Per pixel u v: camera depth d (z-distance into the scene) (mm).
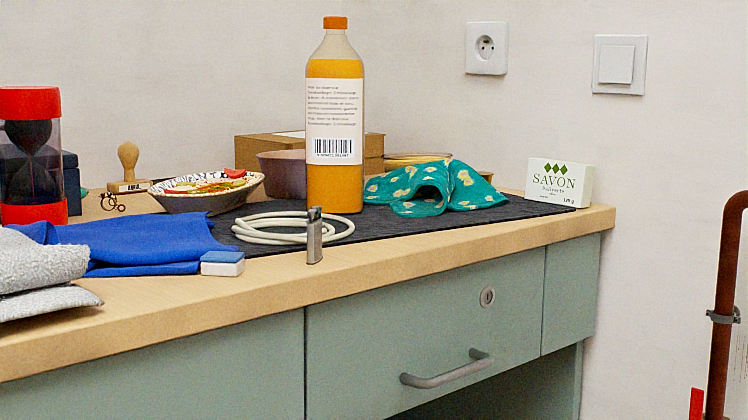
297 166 1200
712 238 1120
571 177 1183
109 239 937
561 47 1254
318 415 894
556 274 1161
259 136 1420
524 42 1302
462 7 1383
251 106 1491
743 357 1109
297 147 1345
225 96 1452
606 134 1217
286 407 862
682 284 1159
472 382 1068
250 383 825
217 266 824
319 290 850
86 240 927
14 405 668
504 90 1341
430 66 1451
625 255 1218
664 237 1170
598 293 1260
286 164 1202
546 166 1204
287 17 1516
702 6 1091
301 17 1537
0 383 658
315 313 870
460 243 990
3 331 666
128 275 822
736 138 1080
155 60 1353
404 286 956
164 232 966
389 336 951
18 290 680
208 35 1412
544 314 1157
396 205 1143
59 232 939
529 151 1320
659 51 1142
